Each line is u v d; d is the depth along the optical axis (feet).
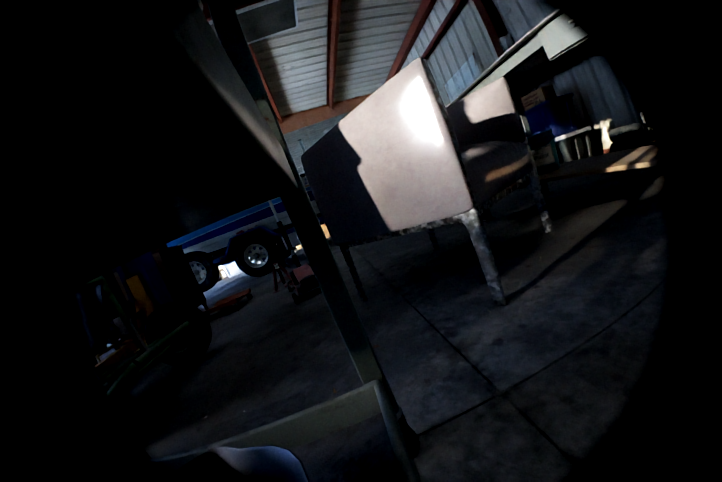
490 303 2.634
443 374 1.927
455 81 16.460
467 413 1.509
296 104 24.772
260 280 12.125
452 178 2.322
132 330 3.441
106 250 0.645
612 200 4.017
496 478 1.070
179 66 0.188
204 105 0.261
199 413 2.576
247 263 13.420
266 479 0.825
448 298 3.114
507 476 1.056
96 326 3.579
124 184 0.344
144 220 0.564
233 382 3.046
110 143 0.235
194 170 0.424
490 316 2.414
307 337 3.592
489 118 3.603
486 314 2.473
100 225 0.445
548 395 1.381
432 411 1.631
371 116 2.636
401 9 15.156
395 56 21.031
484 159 2.597
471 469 1.167
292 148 26.903
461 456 1.257
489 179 2.536
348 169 3.138
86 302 3.489
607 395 1.186
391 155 2.645
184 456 1.071
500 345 1.978
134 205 0.444
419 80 2.169
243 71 0.988
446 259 4.584
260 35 10.111
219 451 0.875
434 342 2.371
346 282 5.694
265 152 0.497
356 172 3.065
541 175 4.806
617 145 6.821
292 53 16.820
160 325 4.041
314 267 1.115
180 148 0.328
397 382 2.039
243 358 3.686
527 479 0.997
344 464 0.968
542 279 2.653
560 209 4.759
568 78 9.347
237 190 0.686
